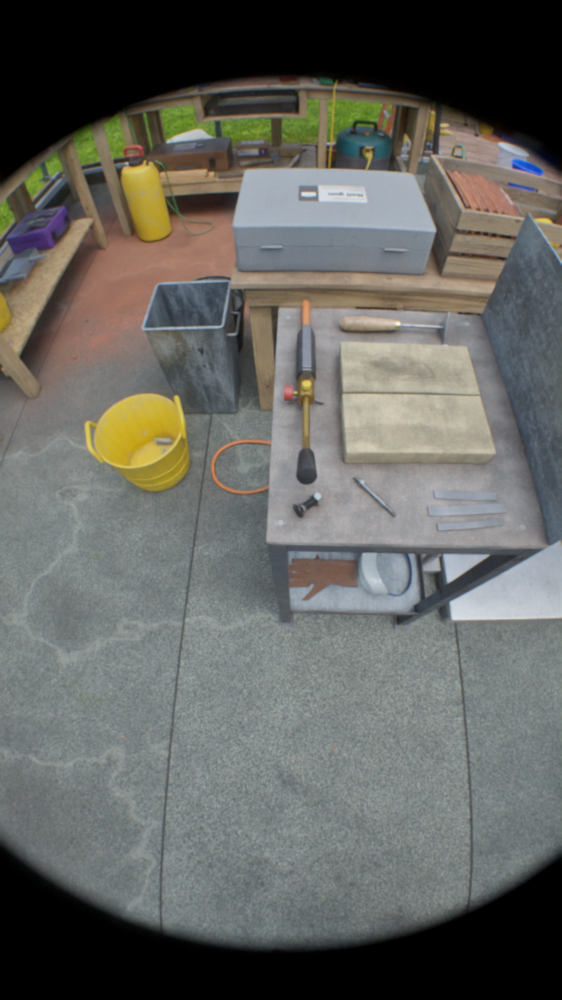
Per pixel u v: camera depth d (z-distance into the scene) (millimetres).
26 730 1130
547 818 993
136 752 1112
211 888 949
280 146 2221
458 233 950
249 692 1183
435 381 618
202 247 2180
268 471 1514
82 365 1782
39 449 1581
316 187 1046
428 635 1247
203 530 1413
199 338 1256
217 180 2108
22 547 1396
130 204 2014
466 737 1113
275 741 1123
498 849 967
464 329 716
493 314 682
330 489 573
